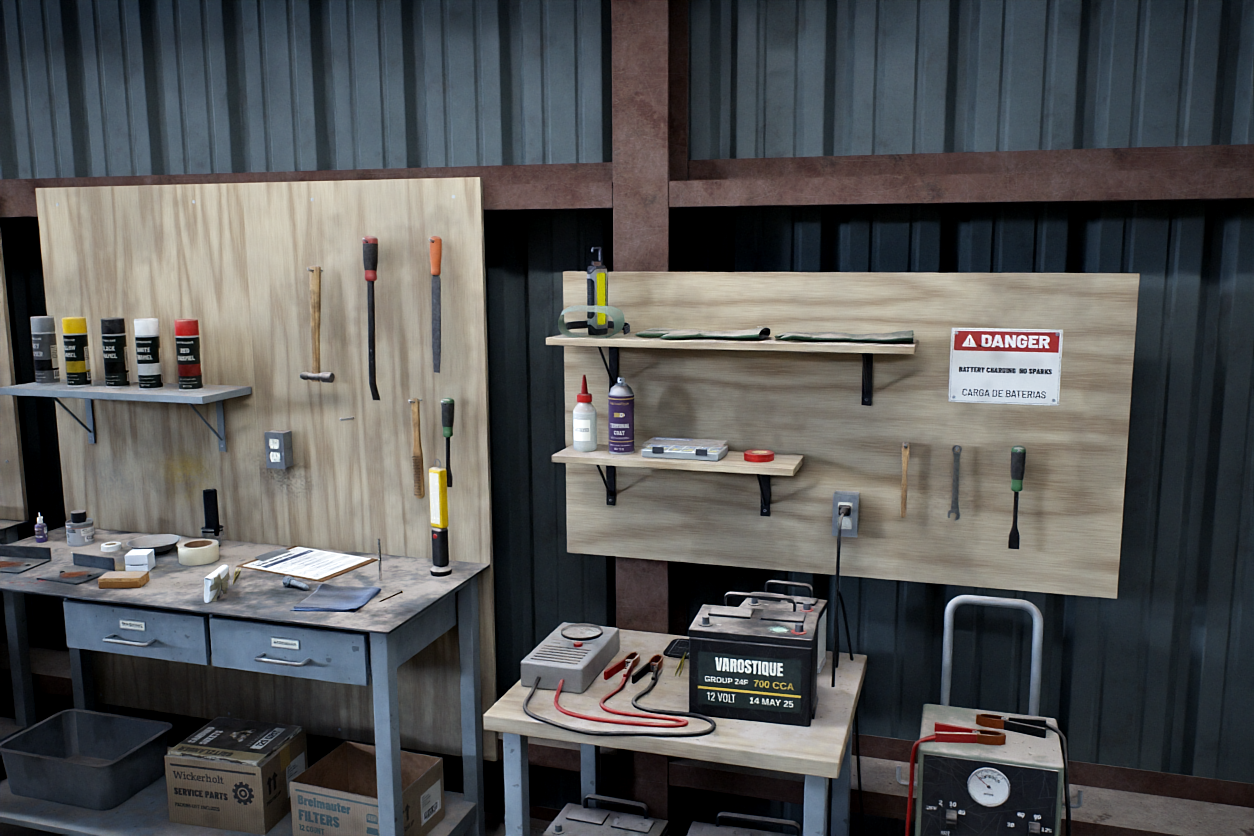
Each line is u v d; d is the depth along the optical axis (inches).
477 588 122.08
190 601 109.95
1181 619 110.87
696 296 110.62
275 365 126.68
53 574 118.55
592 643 108.16
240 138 134.65
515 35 122.24
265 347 126.71
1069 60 104.82
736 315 109.69
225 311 127.58
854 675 106.36
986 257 109.84
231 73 133.05
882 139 111.07
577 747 124.39
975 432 104.51
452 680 126.18
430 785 118.22
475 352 118.77
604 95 119.30
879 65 110.22
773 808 126.18
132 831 119.09
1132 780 113.45
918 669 118.57
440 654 126.12
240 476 130.60
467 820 122.80
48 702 157.51
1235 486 106.32
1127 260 106.22
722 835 104.16
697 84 115.79
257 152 133.02
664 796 121.34
